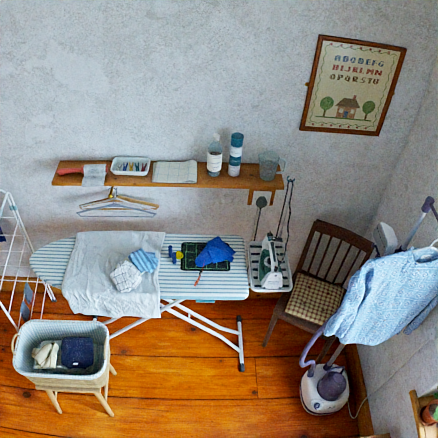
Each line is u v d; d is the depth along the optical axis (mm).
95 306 1850
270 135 1828
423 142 1675
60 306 2680
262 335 2610
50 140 1818
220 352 2515
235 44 1503
